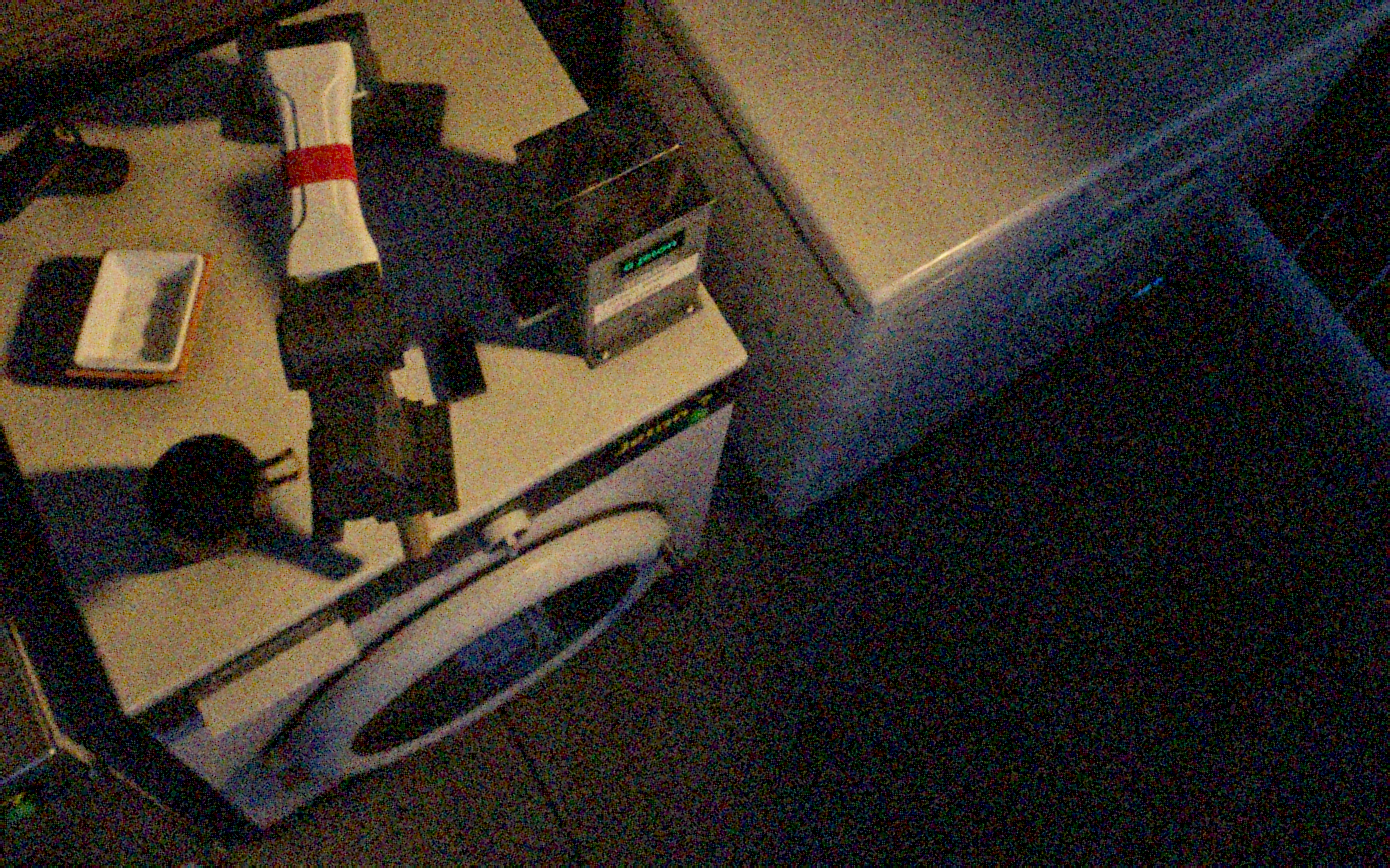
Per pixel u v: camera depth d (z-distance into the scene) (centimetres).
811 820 215.1
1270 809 183.0
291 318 111.6
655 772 214.7
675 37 183.3
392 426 116.2
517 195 163.8
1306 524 252.0
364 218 159.3
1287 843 180.2
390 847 204.0
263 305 152.5
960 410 244.4
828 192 172.7
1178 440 255.6
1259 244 278.8
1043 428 252.3
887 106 180.1
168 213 155.7
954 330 199.8
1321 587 246.8
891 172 175.6
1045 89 185.6
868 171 175.1
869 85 181.2
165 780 178.2
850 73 181.6
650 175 143.8
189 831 177.4
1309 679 194.4
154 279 149.5
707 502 198.8
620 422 153.0
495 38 173.5
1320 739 188.7
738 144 181.1
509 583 163.1
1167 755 228.7
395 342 115.1
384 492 113.6
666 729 217.8
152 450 143.4
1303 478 256.2
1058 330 241.7
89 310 144.3
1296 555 248.9
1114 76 188.5
